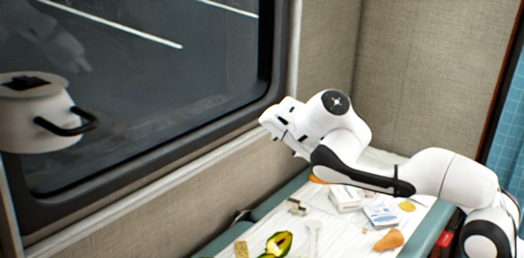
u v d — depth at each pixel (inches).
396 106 96.47
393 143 100.05
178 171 59.38
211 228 71.16
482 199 43.03
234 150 66.76
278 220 72.67
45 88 25.29
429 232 75.25
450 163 44.12
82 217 50.77
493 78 86.22
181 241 66.02
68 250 50.71
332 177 45.60
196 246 69.39
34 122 24.66
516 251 43.34
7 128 24.64
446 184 43.48
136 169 54.31
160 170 58.09
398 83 94.40
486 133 91.49
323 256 67.19
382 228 74.00
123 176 53.05
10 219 42.58
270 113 51.10
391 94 96.01
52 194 48.44
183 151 59.94
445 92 91.00
